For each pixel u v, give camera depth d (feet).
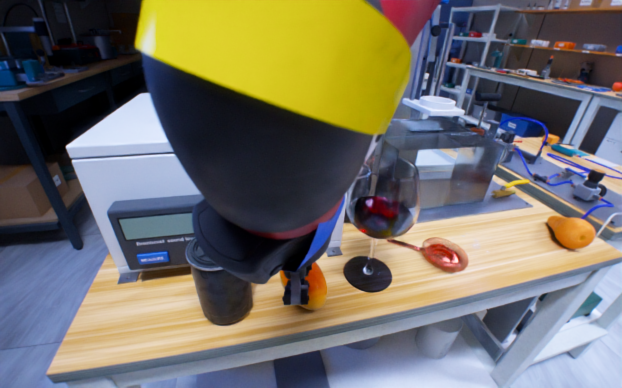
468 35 12.416
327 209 0.420
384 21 0.238
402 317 1.422
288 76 0.224
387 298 1.452
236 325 1.275
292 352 1.411
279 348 1.363
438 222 2.077
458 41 26.968
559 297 2.133
